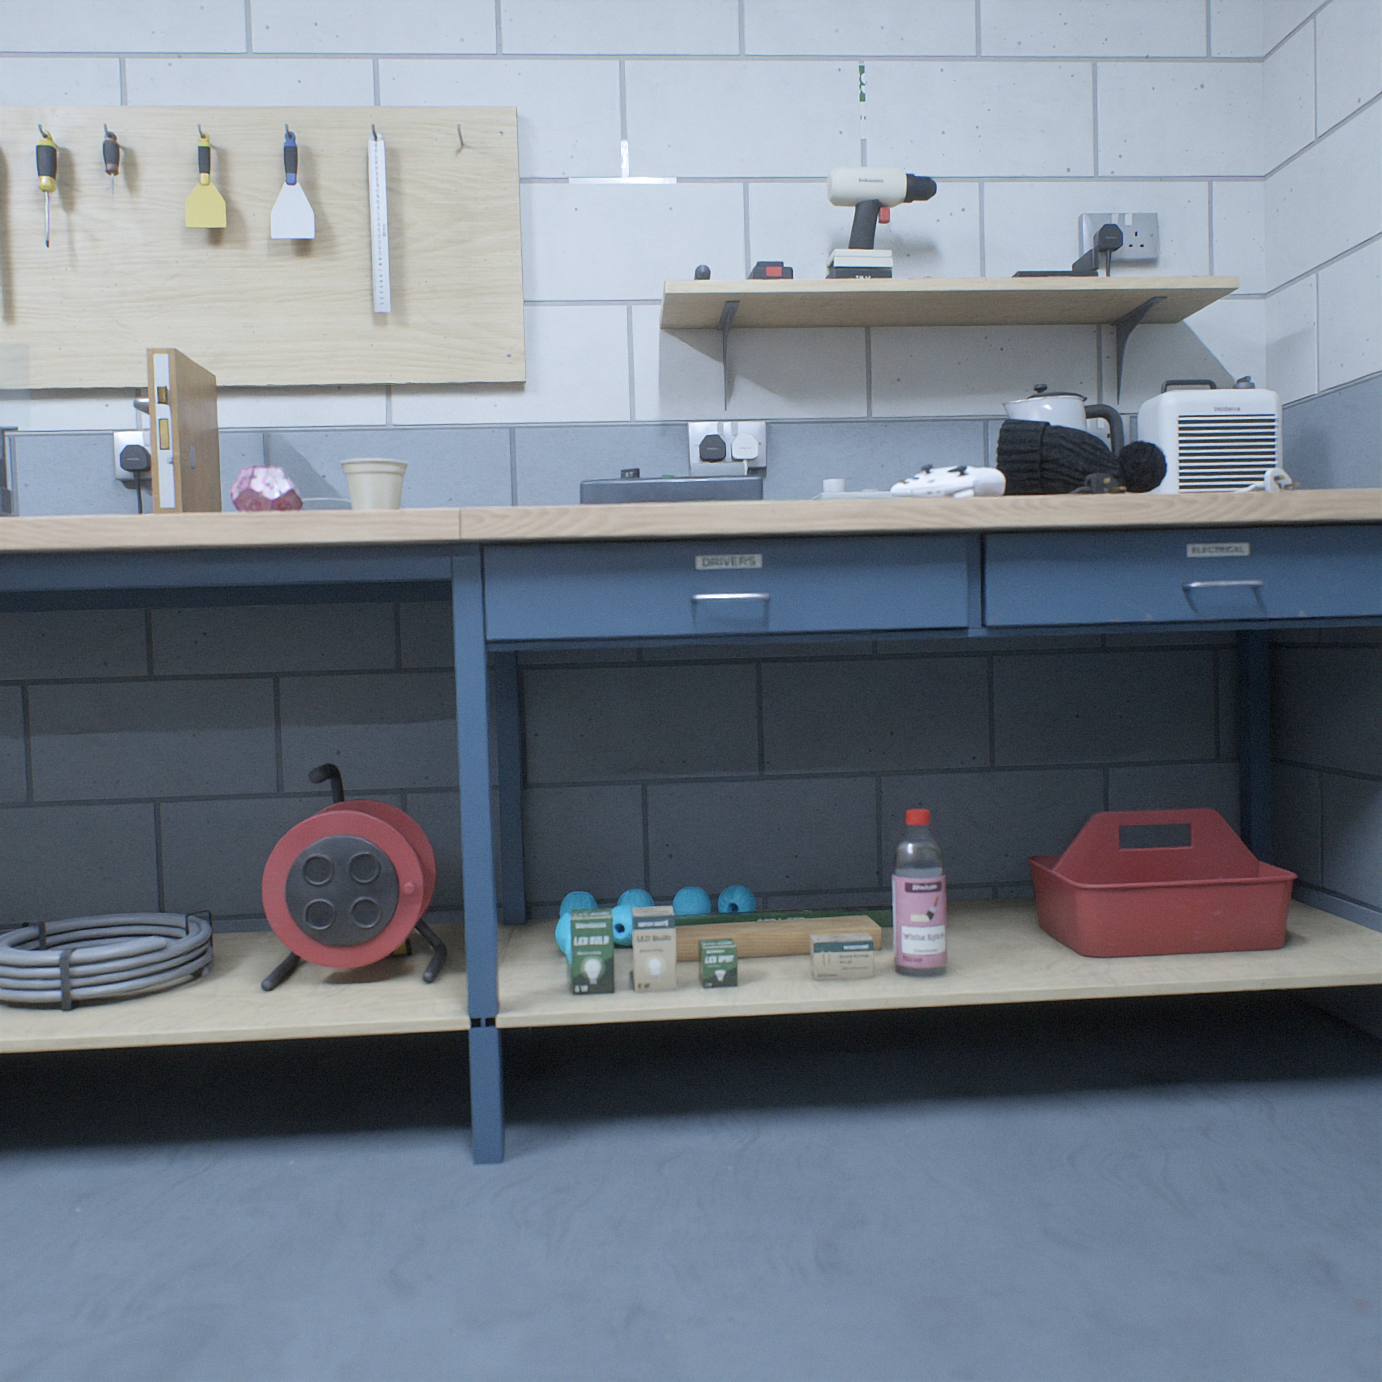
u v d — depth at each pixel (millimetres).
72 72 2187
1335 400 2139
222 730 2249
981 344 2321
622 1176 1634
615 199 2263
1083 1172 1606
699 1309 1305
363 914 1818
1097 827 1978
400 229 2212
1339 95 2100
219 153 2185
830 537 1681
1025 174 2315
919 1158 1663
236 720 2250
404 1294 1352
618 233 2265
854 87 2286
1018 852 2363
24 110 2159
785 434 2301
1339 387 2132
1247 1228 1445
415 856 1829
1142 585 1714
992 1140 1715
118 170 2146
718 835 2321
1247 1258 1377
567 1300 1330
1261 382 2362
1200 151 2337
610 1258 1418
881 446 2315
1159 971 1797
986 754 2351
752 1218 1505
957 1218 1490
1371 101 2019
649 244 2270
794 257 2290
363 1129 1818
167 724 2241
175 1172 1687
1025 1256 1395
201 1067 2110
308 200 2199
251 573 1637
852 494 2060
